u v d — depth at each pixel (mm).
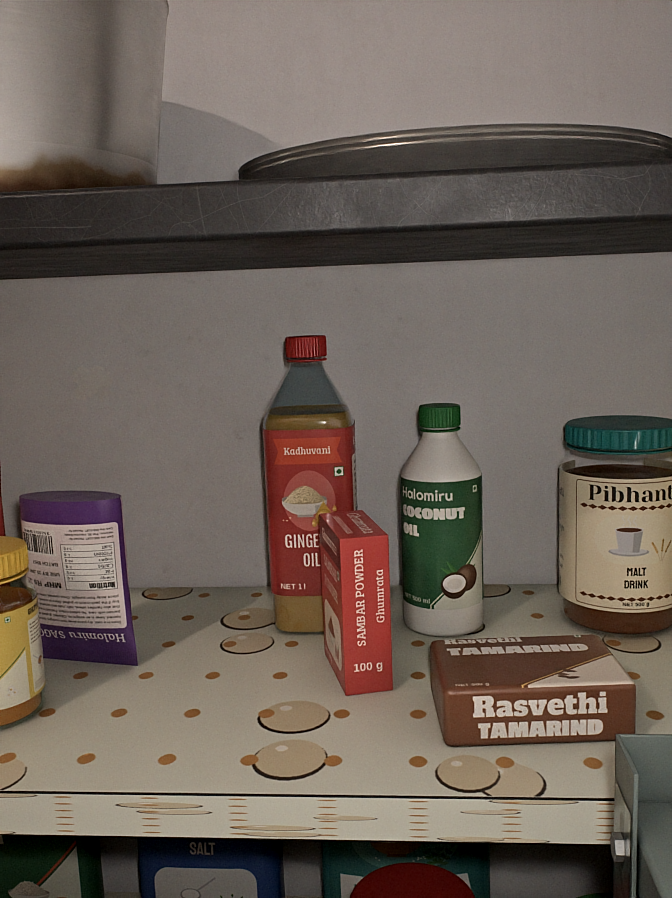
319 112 806
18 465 887
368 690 630
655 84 778
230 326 846
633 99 782
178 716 607
